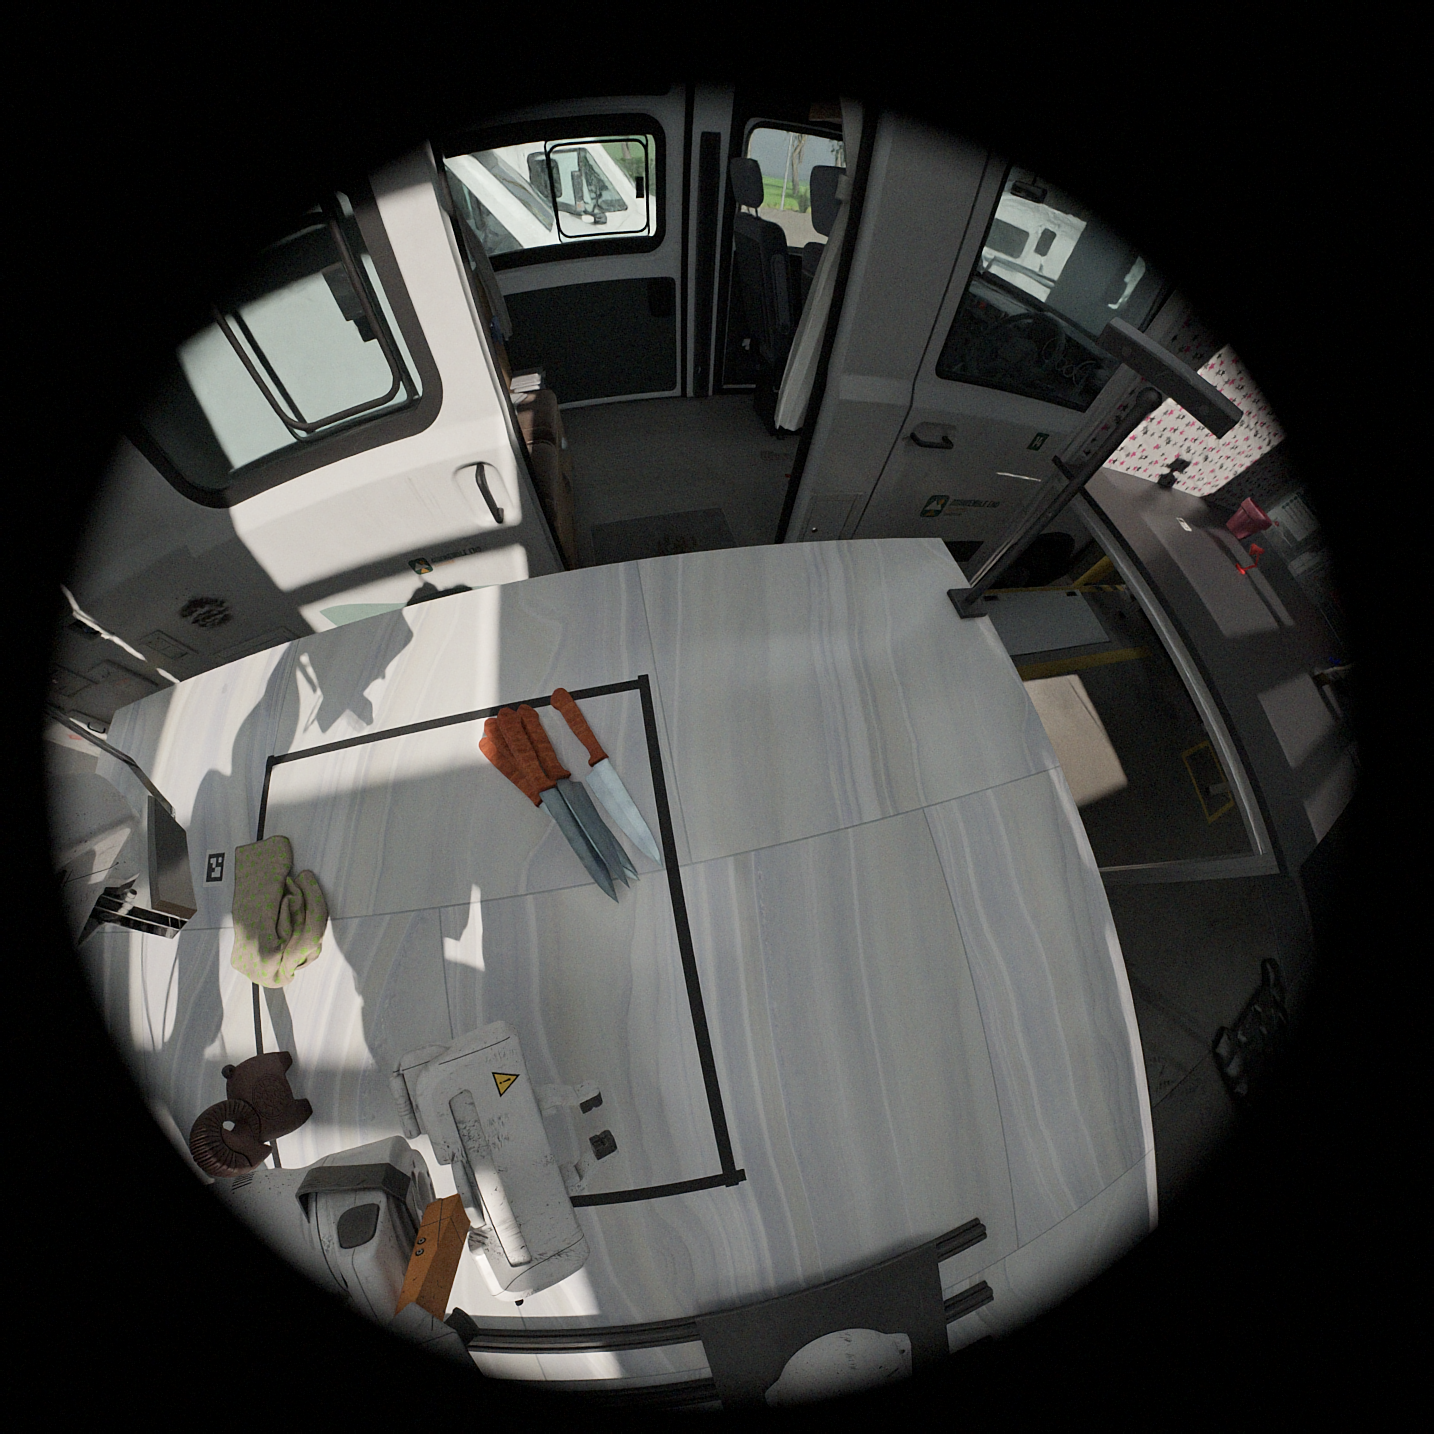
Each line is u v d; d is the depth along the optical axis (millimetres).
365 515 736
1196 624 593
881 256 543
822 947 408
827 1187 312
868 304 639
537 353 1719
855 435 941
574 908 412
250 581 743
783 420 1039
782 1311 238
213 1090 280
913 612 581
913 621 574
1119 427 271
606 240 1276
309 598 877
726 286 1552
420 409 604
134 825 111
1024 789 484
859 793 473
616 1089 347
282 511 636
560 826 404
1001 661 559
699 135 858
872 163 401
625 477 1808
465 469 747
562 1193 189
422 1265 102
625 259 1374
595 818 436
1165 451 720
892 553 627
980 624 583
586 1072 352
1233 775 520
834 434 932
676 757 479
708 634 544
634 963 395
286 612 883
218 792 424
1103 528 721
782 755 486
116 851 104
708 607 561
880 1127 337
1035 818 469
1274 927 1087
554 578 572
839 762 486
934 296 616
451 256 392
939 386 827
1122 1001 379
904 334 702
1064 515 1343
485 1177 173
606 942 401
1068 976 394
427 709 487
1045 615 1641
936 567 623
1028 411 886
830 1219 298
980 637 573
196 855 388
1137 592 680
